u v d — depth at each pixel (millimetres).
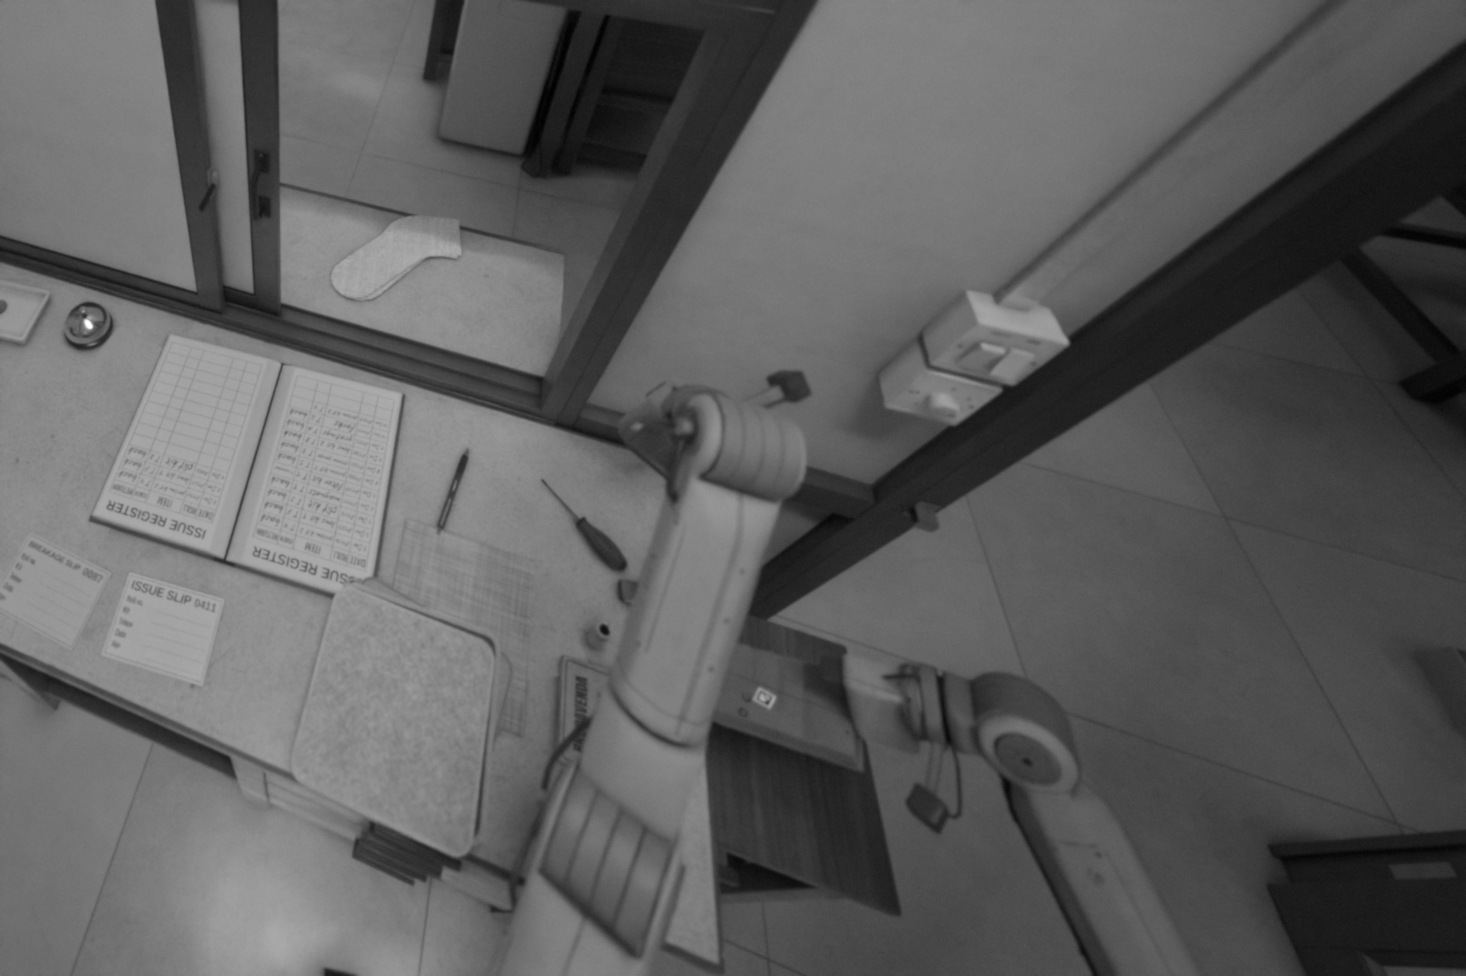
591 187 2757
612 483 1124
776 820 1063
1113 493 1939
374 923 1399
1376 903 1264
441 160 2873
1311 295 2366
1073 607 1754
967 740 705
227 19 920
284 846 1478
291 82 3237
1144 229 699
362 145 2941
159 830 1498
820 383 974
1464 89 531
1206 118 612
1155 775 1534
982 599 1769
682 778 606
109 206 1230
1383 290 2225
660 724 614
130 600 1019
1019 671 1665
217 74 988
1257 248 651
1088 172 682
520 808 859
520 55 2567
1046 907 1400
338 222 1507
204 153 1053
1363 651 1682
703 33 2272
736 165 800
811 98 723
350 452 1151
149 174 1135
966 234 764
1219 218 670
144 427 1182
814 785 1090
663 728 613
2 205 1343
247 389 1227
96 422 1207
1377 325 2284
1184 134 629
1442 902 1191
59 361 1289
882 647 1702
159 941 1387
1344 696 1623
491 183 2780
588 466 1143
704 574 606
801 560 1220
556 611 1003
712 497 614
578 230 2609
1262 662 1670
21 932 1398
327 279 1405
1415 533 1858
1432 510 1896
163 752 1587
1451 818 1479
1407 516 1887
